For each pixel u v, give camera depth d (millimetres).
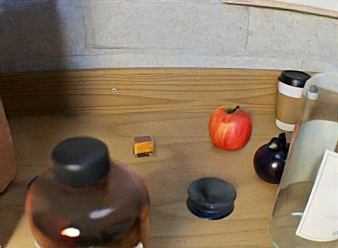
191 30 558
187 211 358
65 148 155
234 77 588
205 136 526
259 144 506
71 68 566
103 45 553
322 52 601
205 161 457
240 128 451
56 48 544
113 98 582
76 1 512
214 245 310
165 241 314
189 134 531
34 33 525
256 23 561
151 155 465
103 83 566
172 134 529
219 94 601
